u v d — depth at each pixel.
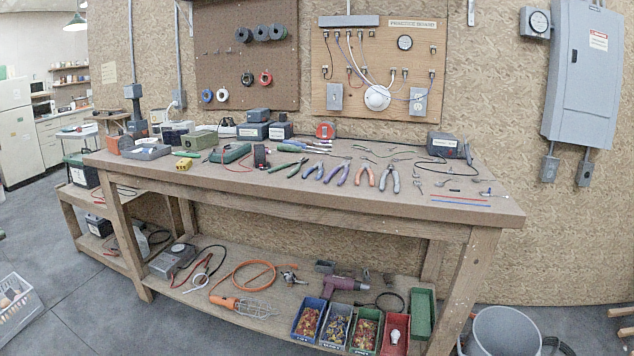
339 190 0.704
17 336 0.874
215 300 1.173
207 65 1.341
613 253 0.926
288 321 1.112
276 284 1.339
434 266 1.259
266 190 0.744
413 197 0.656
